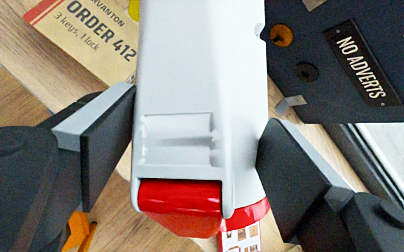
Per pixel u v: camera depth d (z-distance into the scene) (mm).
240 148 75
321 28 342
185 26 62
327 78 404
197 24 61
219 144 56
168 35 63
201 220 59
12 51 348
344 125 552
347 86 385
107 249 962
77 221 796
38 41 361
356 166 618
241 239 457
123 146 64
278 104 538
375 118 391
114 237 974
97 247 948
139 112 62
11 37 348
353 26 303
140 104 62
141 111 62
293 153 56
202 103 58
